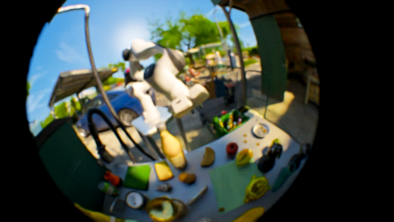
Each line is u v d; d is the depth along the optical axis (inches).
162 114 36.16
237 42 53.97
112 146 74.51
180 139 65.98
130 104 96.13
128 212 4.80
